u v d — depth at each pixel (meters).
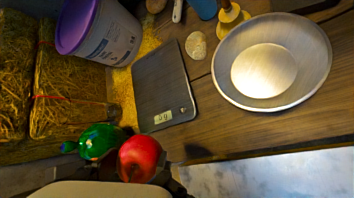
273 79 0.268
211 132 0.317
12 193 0.831
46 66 0.446
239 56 0.307
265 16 0.240
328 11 0.245
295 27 0.227
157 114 0.381
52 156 0.984
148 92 0.411
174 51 0.385
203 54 0.343
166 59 0.395
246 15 0.304
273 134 0.258
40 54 0.452
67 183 0.101
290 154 0.344
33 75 0.430
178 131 0.361
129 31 0.435
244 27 0.263
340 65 0.227
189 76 0.370
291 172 0.338
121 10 0.414
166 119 0.363
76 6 0.403
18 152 0.501
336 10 0.240
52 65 0.461
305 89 0.207
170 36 0.425
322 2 0.233
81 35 0.340
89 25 0.336
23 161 0.844
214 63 0.276
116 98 0.513
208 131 0.321
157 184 0.116
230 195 0.397
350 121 0.212
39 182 0.938
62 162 1.074
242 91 0.293
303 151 0.335
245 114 0.287
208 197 0.426
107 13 0.367
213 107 0.323
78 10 0.391
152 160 0.162
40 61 0.441
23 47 0.433
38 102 0.411
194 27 0.385
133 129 0.445
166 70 0.389
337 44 0.232
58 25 0.442
